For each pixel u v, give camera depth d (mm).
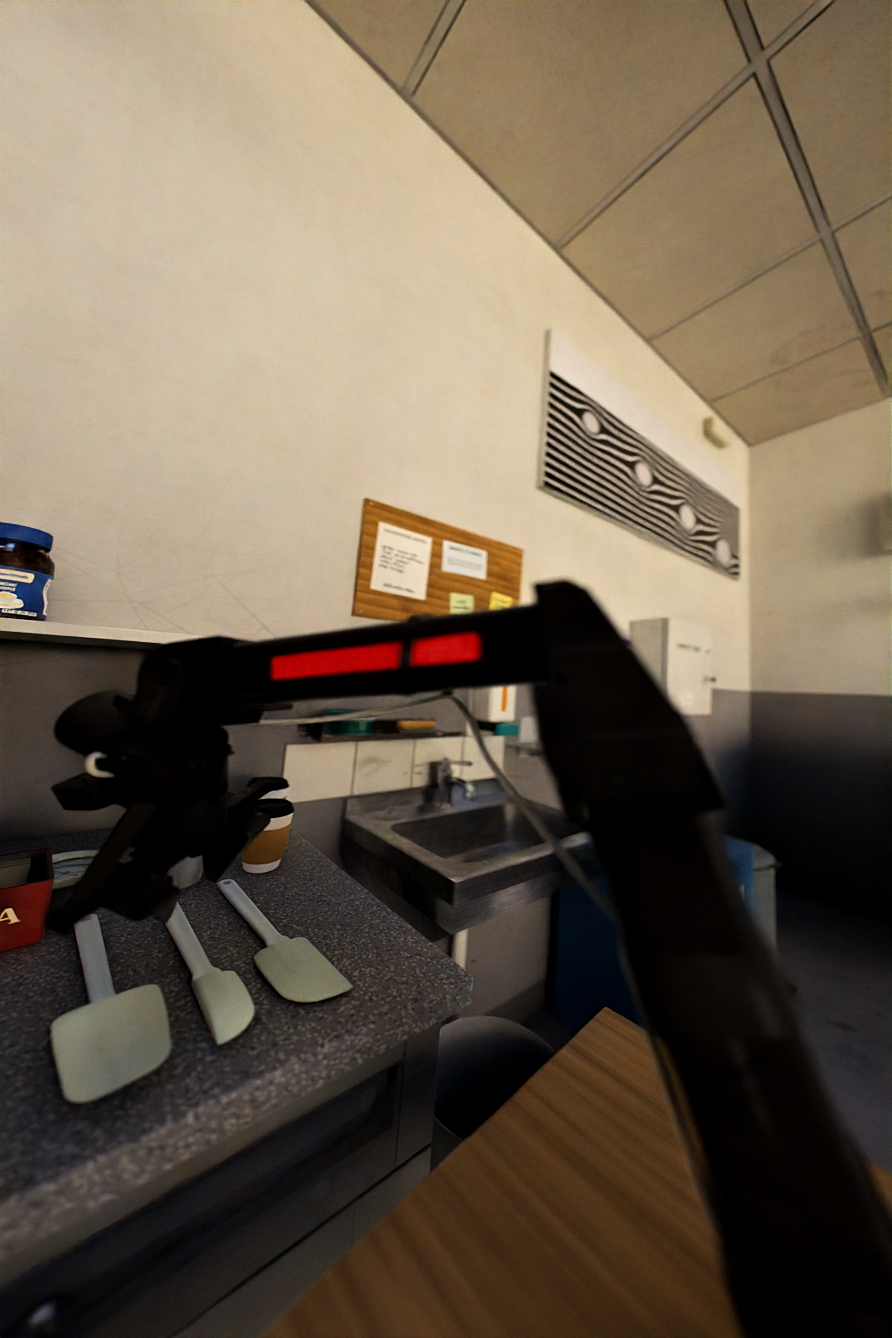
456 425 1197
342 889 526
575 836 871
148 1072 260
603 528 1619
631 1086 326
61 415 689
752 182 1280
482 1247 228
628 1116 303
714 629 2193
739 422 2394
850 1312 132
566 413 1459
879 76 1053
